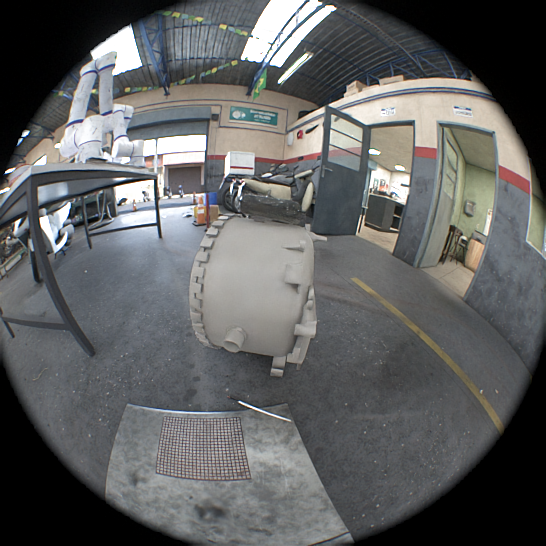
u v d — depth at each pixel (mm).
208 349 669
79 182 563
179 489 122
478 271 885
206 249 444
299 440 328
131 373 467
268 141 4573
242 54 1820
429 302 1072
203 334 461
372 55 1146
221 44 1322
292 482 192
